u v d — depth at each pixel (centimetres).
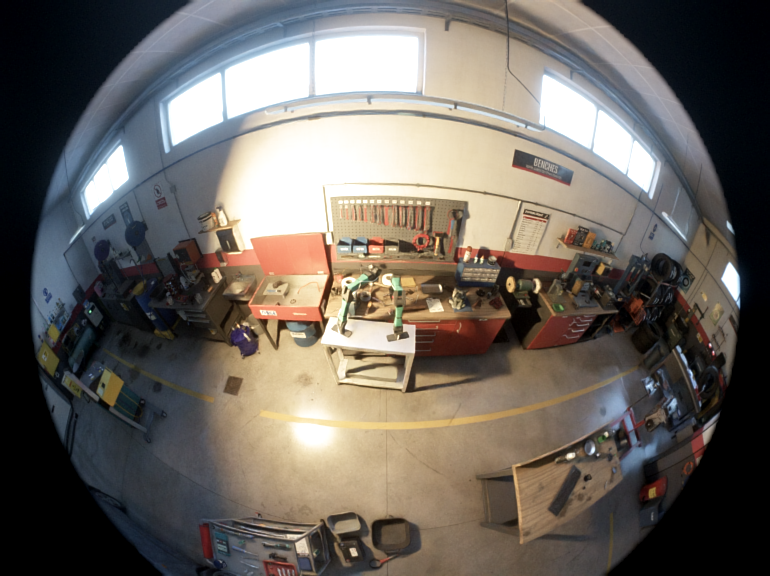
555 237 218.3
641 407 159.2
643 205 150.4
